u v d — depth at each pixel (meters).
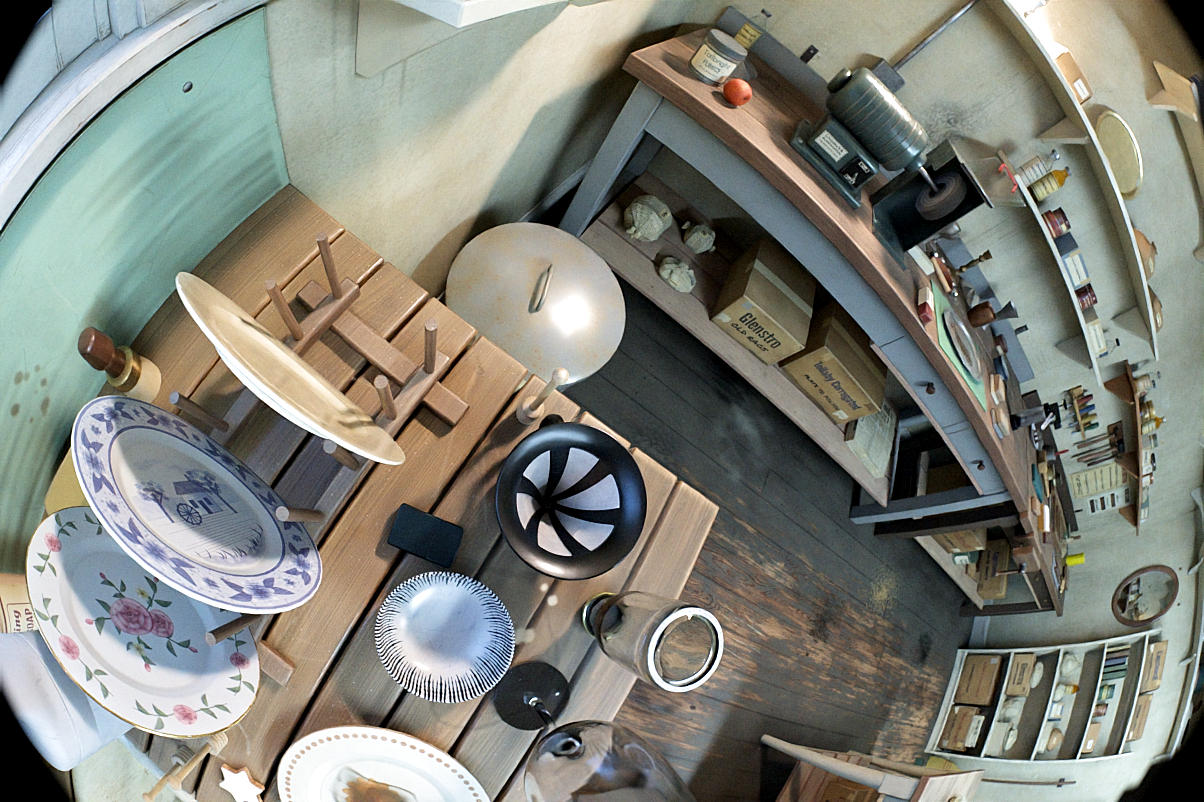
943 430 1.104
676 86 0.729
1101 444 1.156
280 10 0.172
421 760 0.231
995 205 0.958
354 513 0.294
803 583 1.575
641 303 1.654
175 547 0.119
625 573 0.372
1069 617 1.408
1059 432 1.334
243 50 0.165
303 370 0.265
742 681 1.323
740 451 1.635
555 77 0.750
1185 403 0.587
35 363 0.095
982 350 1.102
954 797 0.610
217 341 0.123
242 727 0.179
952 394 0.937
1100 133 0.460
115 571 0.118
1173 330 0.553
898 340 0.980
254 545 0.185
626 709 1.134
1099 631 1.079
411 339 0.357
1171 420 0.701
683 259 1.522
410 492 0.319
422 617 0.285
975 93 0.737
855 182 0.836
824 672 1.484
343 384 0.320
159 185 0.174
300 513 0.206
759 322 1.367
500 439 0.365
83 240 0.117
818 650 1.506
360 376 0.329
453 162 0.685
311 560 0.215
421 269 0.913
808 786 1.070
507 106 0.689
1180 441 0.668
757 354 1.498
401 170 0.555
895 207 0.974
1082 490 1.397
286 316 0.248
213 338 0.122
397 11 0.240
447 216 0.839
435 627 0.287
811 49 0.949
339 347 0.326
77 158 0.075
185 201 0.214
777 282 1.405
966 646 2.084
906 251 0.940
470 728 0.270
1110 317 0.827
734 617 1.397
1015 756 1.055
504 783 0.259
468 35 0.423
